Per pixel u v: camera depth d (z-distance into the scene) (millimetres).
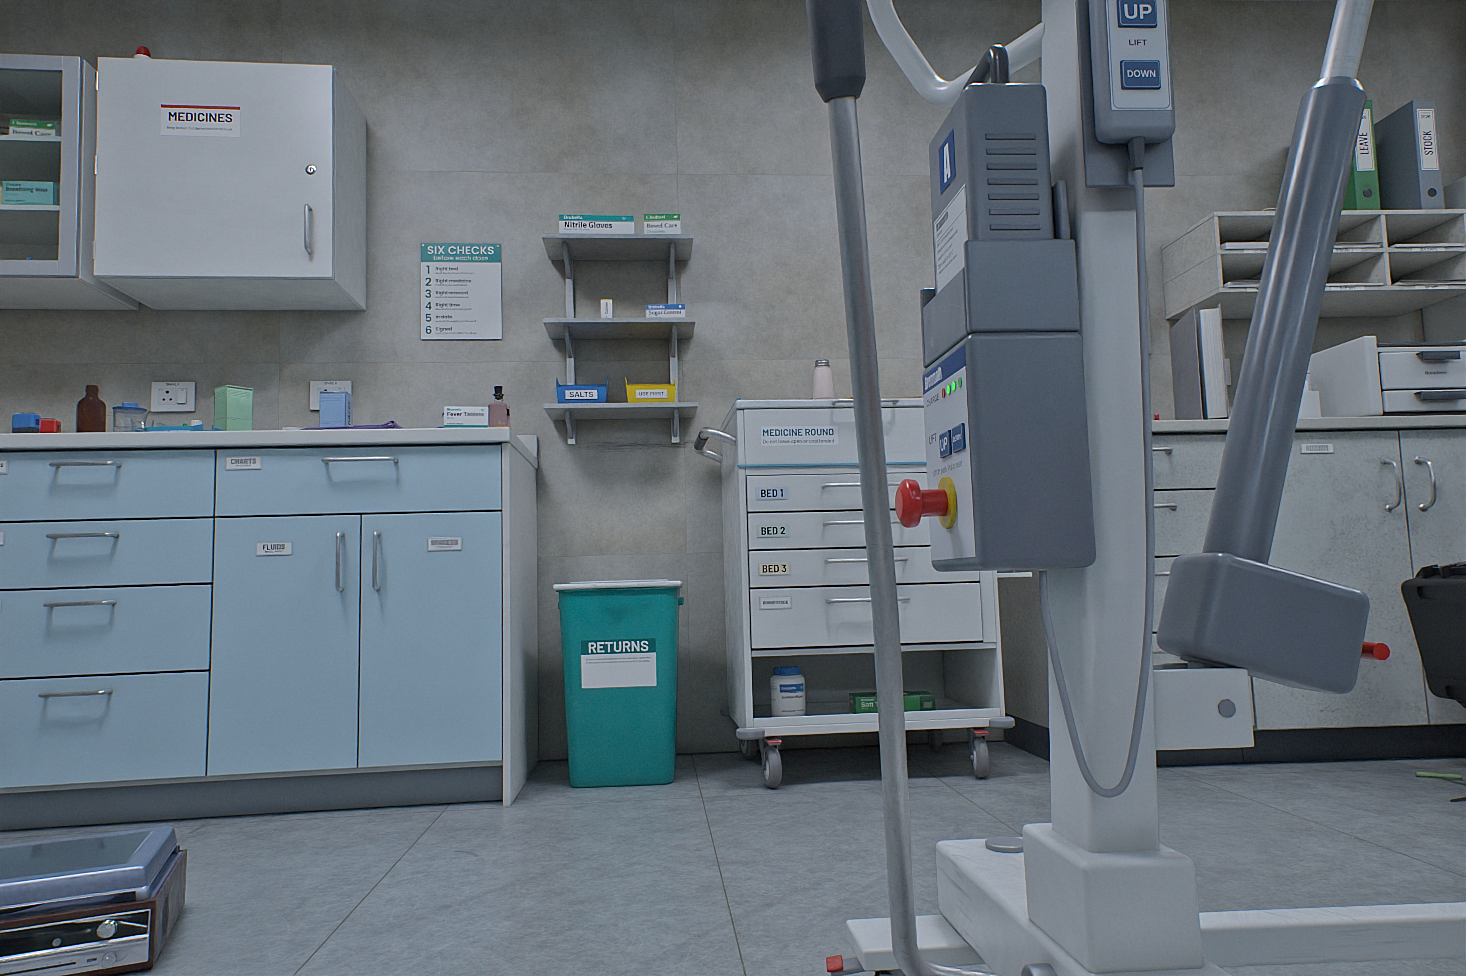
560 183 3100
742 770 2681
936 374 820
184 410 2922
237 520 2350
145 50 2749
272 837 2121
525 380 3028
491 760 2343
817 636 2465
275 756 2303
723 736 2969
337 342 2991
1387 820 2014
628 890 1662
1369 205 3018
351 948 1442
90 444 2320
